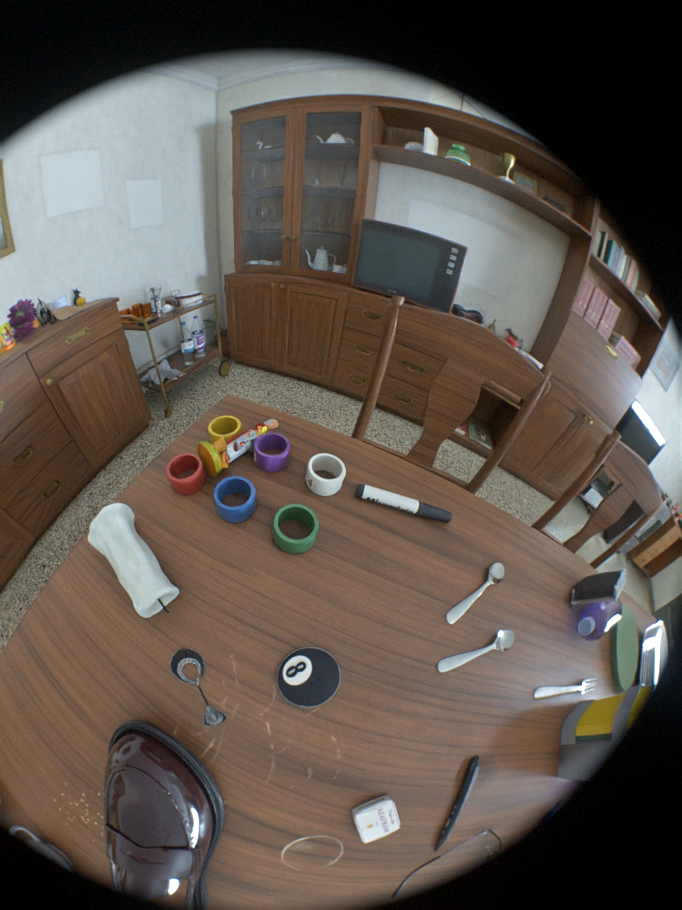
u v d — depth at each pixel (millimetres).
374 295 1104
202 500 302
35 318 783
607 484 947
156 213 958
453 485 322
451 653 187
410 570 248
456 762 107
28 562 927
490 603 214
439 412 488
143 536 270
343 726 156
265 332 1637
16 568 888
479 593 217
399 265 902
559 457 976
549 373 278
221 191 1140
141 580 198
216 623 218
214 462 288
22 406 696
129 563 206
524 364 306
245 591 238
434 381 451
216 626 216
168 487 312
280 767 132
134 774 84
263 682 185
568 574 213
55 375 785
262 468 327
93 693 158
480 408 1529
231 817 93
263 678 187
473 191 481
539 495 1242
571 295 453
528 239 491
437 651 191
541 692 122
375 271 993
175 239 1223
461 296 1081
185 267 1462
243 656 199
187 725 154
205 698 171
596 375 568
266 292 1394
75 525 1086
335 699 173
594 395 641
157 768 95
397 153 451
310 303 1327
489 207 504
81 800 68
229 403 420
